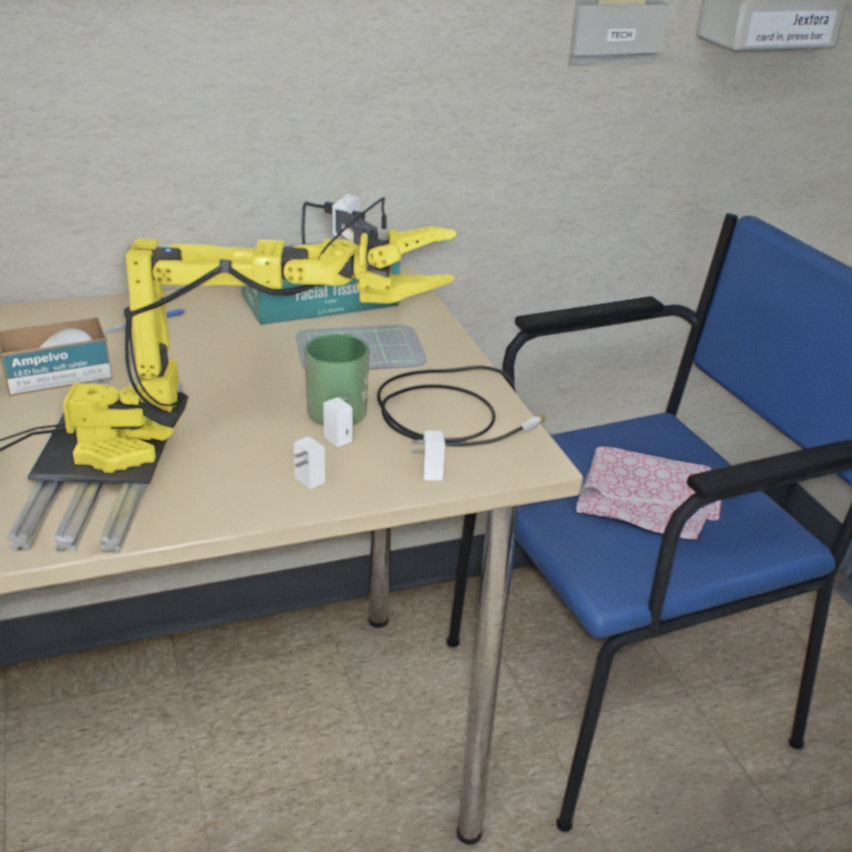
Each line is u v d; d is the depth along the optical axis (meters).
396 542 2.088
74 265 1.577
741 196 1.914
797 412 1.620
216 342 1.475
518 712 1.872
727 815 1.700
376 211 1.692
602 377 2.035
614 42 1.650
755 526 1.619
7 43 1.388
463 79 1.622
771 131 1.860
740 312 1.723
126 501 1.114
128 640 1.981
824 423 1.571
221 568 1.978
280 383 1.382
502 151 1.709
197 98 1.506
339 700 1.878
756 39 1.617
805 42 1.648
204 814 1.659
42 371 1.326
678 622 1.491
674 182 1.850
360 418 1.299
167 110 1.501
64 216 1.533
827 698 1.934
